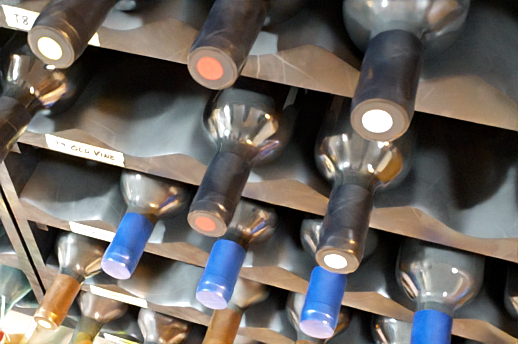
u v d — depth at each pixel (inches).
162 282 29.64
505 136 20.79
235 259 21.96
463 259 20.71
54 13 13.66
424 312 20.57
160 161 20.66
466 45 14.94
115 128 21.23
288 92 18.86
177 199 23.68
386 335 25.50
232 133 18.28
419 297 21.11
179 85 22.83
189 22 16.02
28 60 19.72
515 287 21.00
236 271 21.87
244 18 13.64
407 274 21.44
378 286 22.66
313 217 22.39
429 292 20.87
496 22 15.74
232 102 18.26
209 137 19.05
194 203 17.13
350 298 23.41
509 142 20.53
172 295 28.96
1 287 35.03
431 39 13.74
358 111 12.33
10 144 19.21
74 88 20.62
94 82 22.26
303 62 15.73
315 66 15.71
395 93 12.00
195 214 17.01
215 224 17.07
